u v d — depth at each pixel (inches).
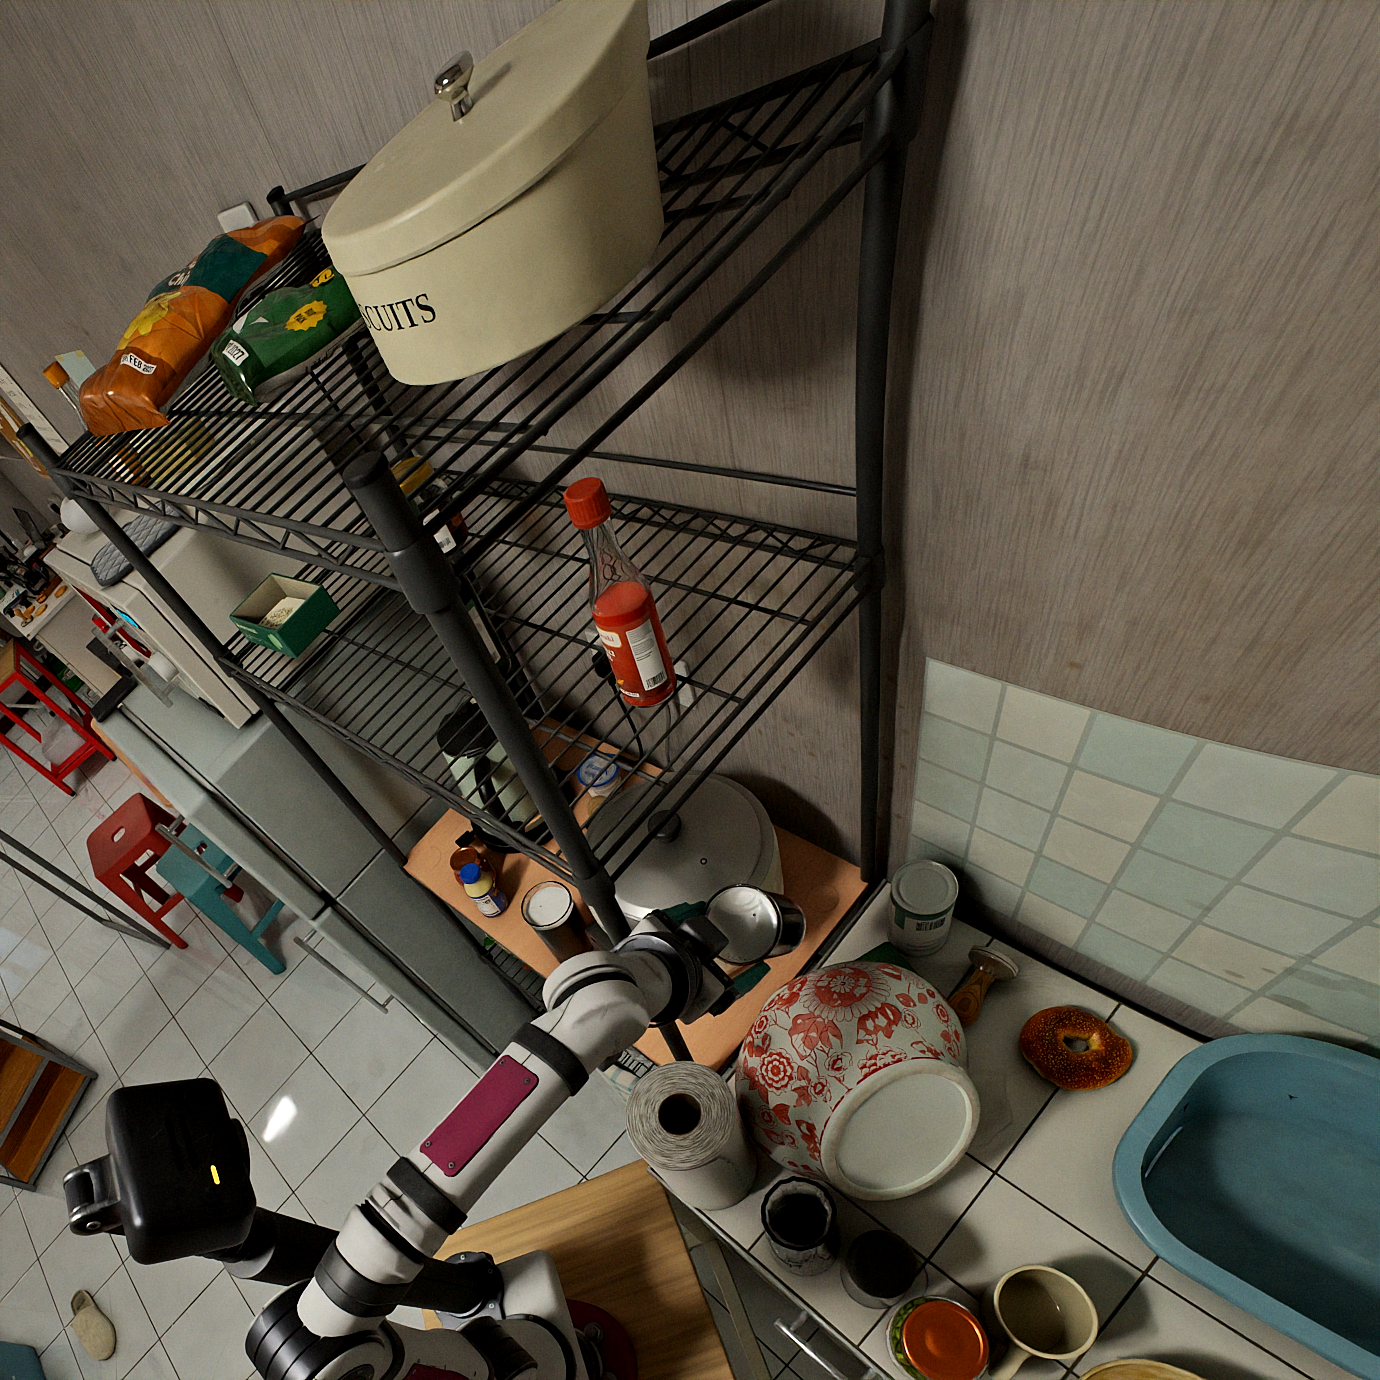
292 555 16.77
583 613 40.80
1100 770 23.75
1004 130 14.54
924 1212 30.66
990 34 13.95
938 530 21.47
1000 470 18.87
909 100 14.12
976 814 30.07
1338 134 12.57
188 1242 15.70
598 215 13.03
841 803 37.19
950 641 24.36
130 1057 104.76
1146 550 17.94
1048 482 18.29
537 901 41.29
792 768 38.08
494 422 13.77
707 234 19.43
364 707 29.67
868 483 20.40
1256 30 12.41
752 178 17.77
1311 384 14.38
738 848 34.53
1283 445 15.14
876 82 13.60
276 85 25.87
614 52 11.84
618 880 36.47
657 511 27.93
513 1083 18.07
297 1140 86.24
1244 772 20.41
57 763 144.09
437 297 13.79
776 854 35.09
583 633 42.59
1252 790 20.64
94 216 41.96
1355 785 18.89
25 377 80.21
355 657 44.15
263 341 18.28
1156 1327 25.76
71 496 29.28
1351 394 14.21
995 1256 28.79
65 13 31.38
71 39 32.24
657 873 35.41
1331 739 18.45
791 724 35.15
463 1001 69.04
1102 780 23.99
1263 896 22.96
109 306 50.08
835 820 38.84
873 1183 27.45
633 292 14.05
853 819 37.48
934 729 28.18
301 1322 17.09
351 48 22.82
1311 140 12.73
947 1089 25.80
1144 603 18.88
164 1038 103.44
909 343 18.08
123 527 40.34
